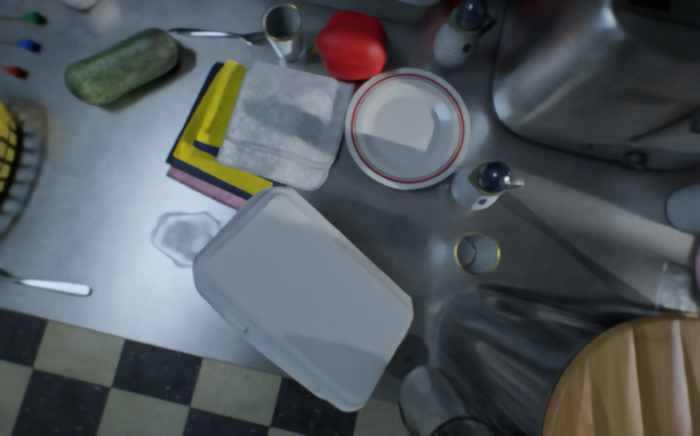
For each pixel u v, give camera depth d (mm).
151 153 453
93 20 475
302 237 342
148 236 439
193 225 441
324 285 335
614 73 295
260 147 426
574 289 433
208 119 430
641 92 304
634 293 428
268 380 1273
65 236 439
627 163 413
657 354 182
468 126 441
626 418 178
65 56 469
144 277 433
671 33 270
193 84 465
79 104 461
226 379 1273
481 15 372
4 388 1267
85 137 455
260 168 425
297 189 447
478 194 384
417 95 454
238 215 364
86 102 432
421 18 459
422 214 444
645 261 437
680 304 431
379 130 450
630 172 451
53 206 444
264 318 301
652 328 184
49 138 455
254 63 452
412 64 469
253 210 347
